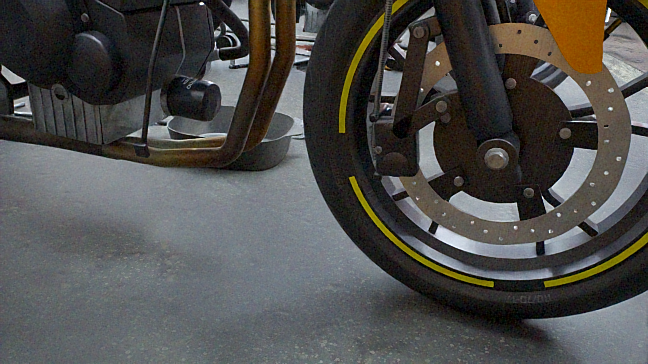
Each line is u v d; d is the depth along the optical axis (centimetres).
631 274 70.9
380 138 71.6
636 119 194.4
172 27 85.4
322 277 91.5
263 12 75.7
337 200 82.4
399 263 82.6
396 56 75.6
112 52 77.0
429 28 63.6
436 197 75.7
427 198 76.2
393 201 83.2
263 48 77.5
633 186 137.1
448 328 81.5
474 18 60.4
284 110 176.4
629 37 394.3
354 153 80.3
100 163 128.4
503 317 81.7
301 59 242.5
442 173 80.6
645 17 61.8
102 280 86.7
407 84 66.3
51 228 100.2
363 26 72.1
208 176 125.7
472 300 80.4
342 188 81.6
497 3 68.9
